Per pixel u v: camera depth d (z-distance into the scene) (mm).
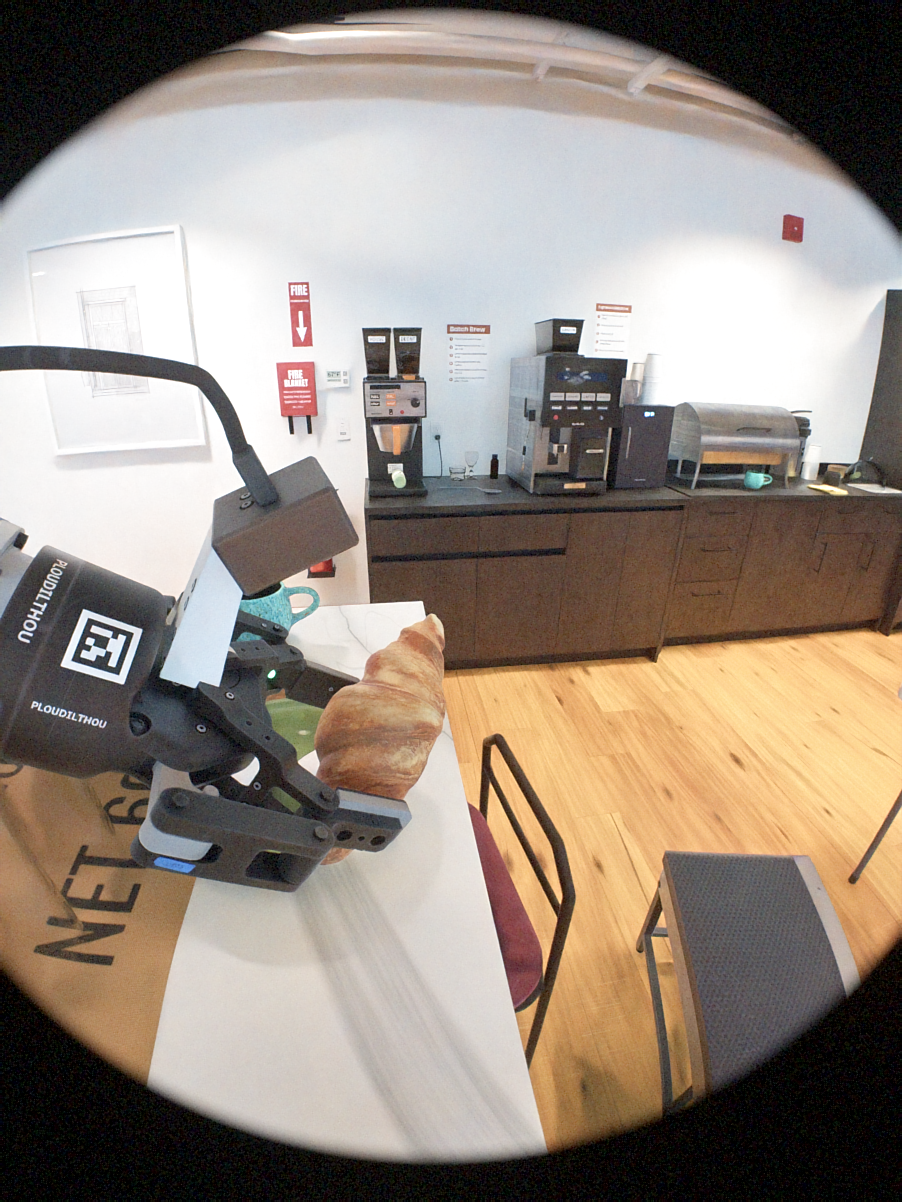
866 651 2713
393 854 416
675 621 2673
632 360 2613
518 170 2188
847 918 1286
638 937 1277
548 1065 1028
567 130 2129
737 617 2717
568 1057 1042
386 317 2398
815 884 1026
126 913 351
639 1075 983
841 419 2880
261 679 239
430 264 2323
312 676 261
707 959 900
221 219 2130
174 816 136
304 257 2245
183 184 2043
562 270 2396
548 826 623
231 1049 271
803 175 2271
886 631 2865
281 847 153
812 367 2728
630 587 2454
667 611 2538
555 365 2008
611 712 2280
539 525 2266
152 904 361
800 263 2478
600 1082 979
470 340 2481
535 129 2117
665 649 2789
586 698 2380
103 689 148
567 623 2493
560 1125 890
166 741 160
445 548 2256
